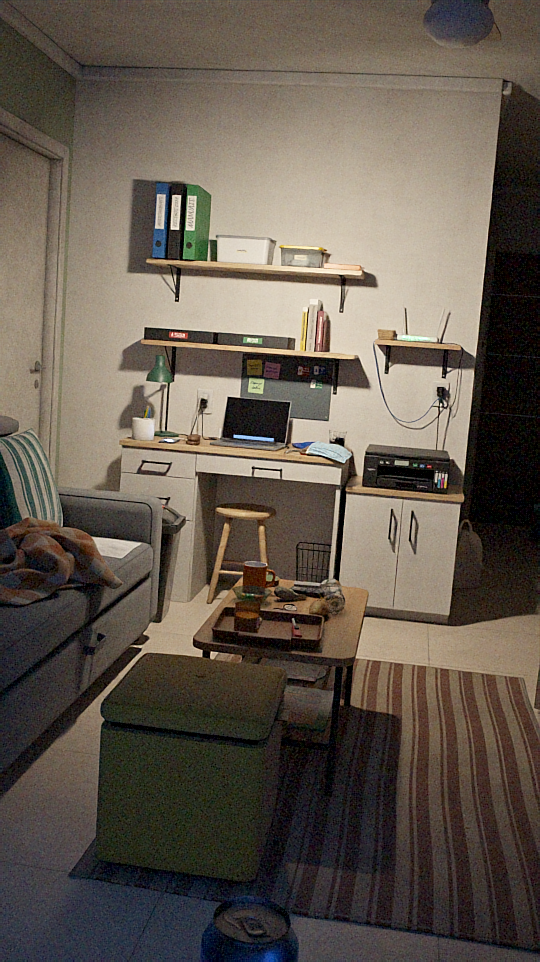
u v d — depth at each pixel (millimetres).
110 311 4839
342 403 4711
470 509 7353
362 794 2626
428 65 4262
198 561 4587
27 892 2059
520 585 5319
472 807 2594
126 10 3827
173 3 3710
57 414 4903
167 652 3735
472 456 7286
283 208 4637
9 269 4297
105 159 4745
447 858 2316
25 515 3361
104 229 4791
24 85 4138
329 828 2425
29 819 2372
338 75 4473
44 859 2195
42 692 2632
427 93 4463
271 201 4642
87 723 2991
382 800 2599
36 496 3442
